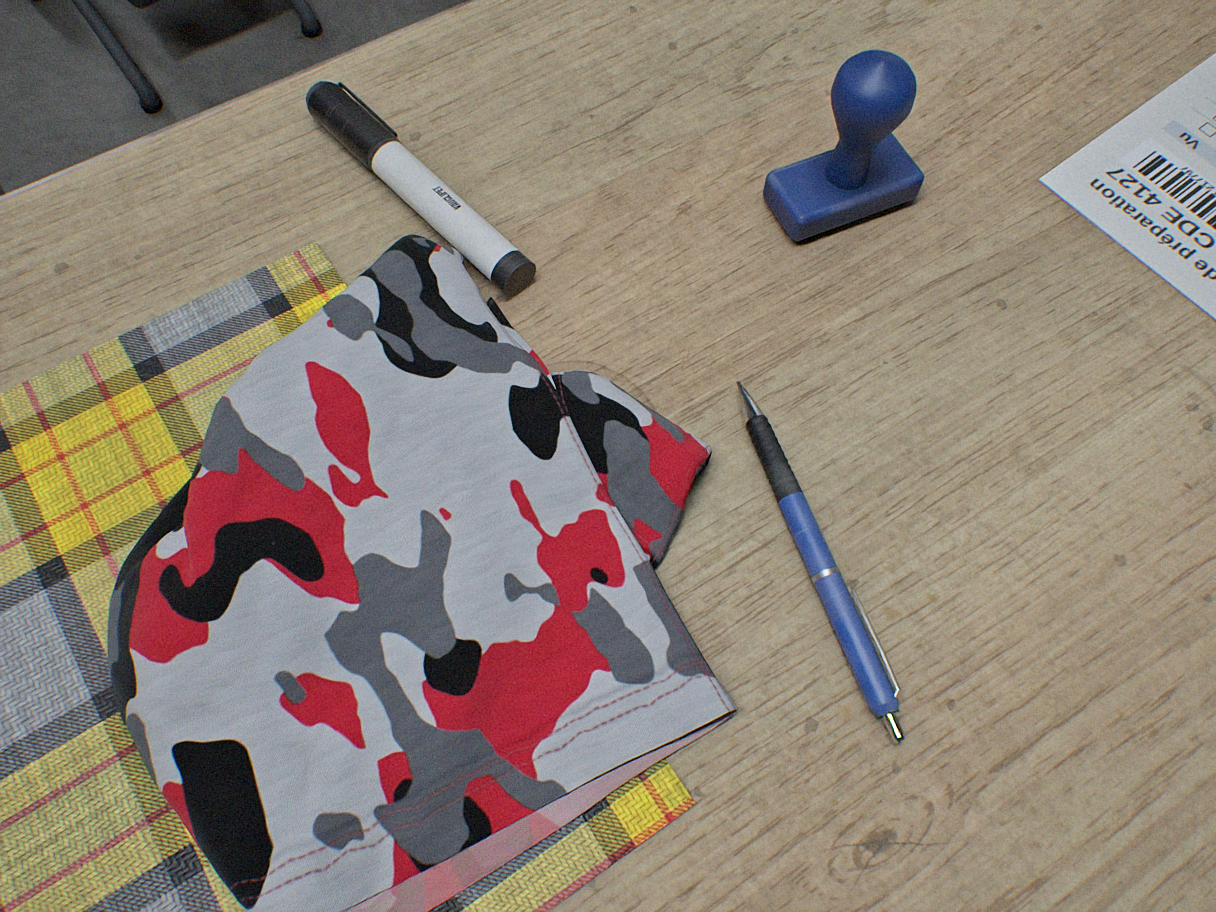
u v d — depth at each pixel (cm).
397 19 177.0
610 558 34.8
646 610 34.2
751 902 30.8
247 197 43.1
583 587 34.2
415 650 32.3
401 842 30.7
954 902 30.9
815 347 40.1
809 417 38.6
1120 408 39.1
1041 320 40.9
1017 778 32.6
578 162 44.3
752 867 31.2
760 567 35.8
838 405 38.9
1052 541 36.4
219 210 42.7
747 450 37.9
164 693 30.5
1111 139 45.4
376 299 37.2
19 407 37.9
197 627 30.7
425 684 31.9
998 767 32.7
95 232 42.0
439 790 31.2
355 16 177.1
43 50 171.8
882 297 41.3
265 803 30.3
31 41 172.7
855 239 42.6
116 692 31.5
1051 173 44.4
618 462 36.3
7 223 42.2
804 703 33.6
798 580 35.6
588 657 33.6
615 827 31.5
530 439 36.0
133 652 31.1
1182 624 35.1
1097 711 33.6
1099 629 35.0
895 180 41.8
